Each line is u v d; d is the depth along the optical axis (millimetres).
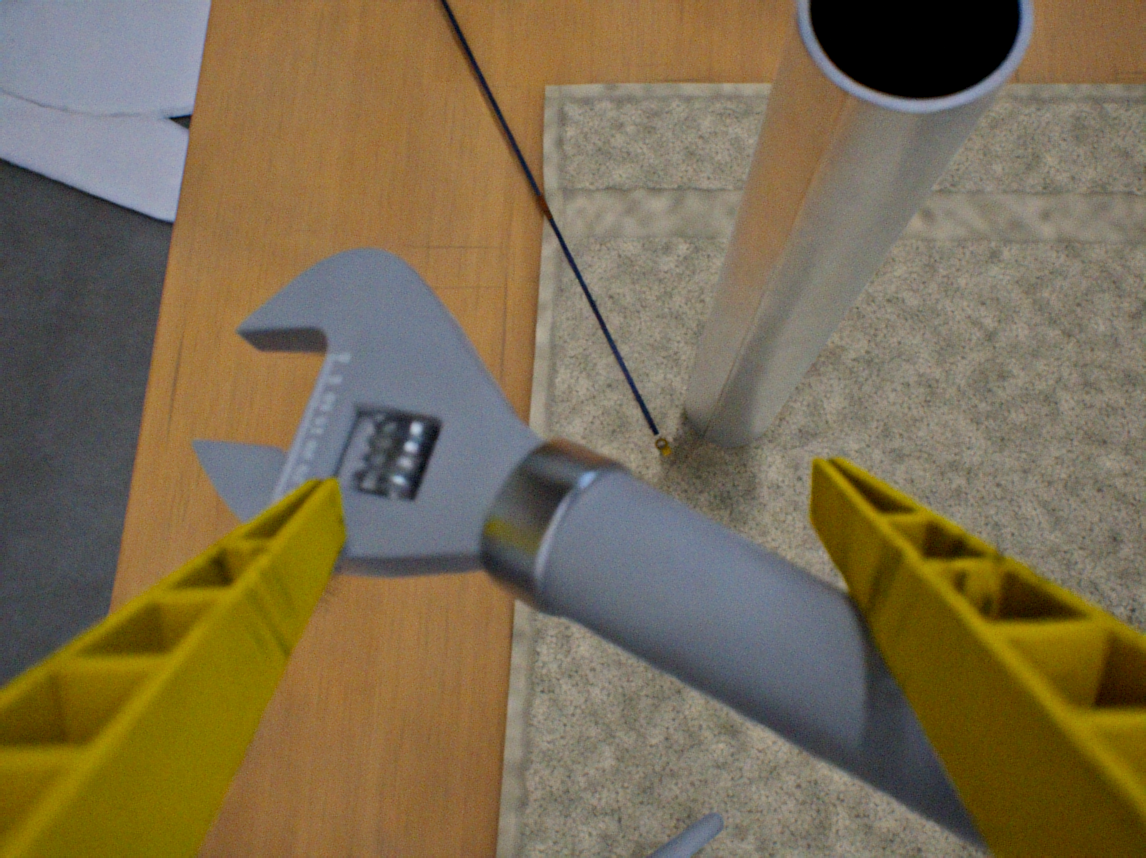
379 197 434
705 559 110
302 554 110
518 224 425
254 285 426
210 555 100
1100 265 397
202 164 445
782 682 102
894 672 95
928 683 85
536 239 423
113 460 1341
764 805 351
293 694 377
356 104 448
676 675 112
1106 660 75
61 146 1466
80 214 1451
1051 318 393
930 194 411
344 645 381
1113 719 62
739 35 443
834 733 99
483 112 442
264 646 96
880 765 97
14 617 1290
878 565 99
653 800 354
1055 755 62
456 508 131
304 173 440
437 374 143
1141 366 385
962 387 387
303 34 460
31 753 65
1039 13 436
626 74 442
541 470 121
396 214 431
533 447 132
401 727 371
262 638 95
